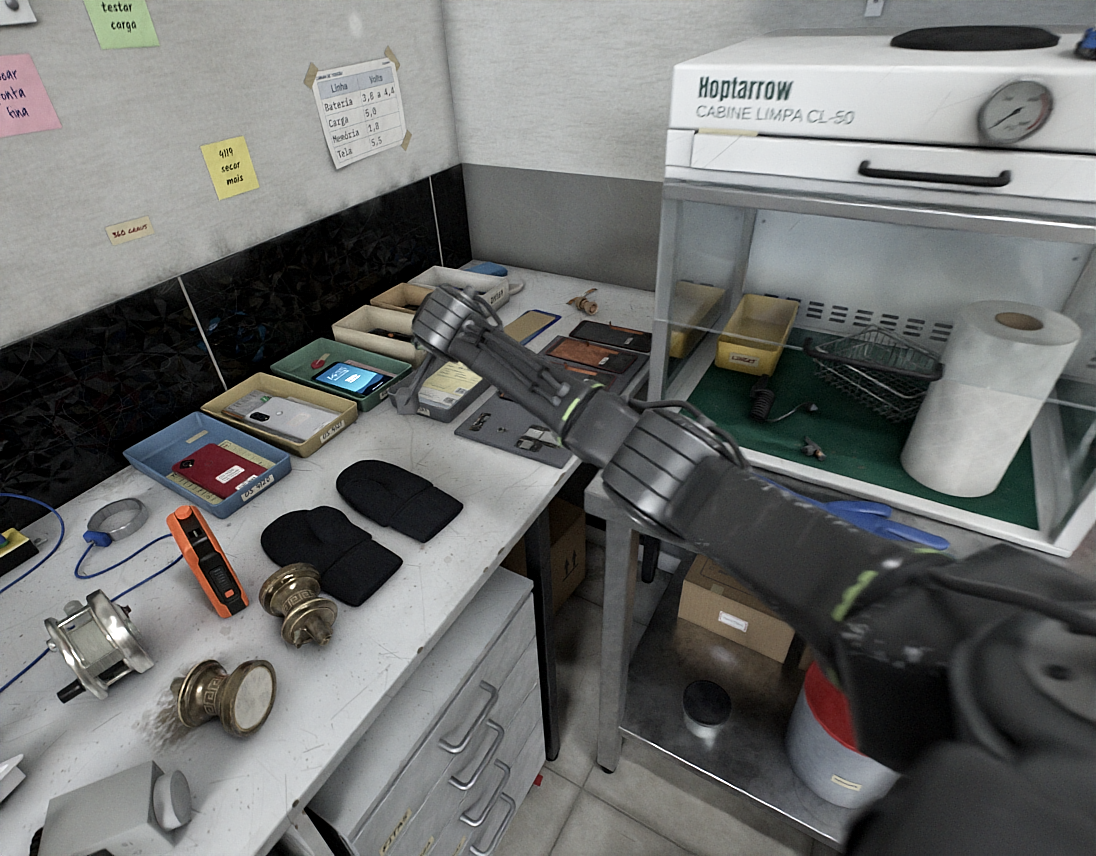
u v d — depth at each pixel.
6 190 0.696
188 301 0.911
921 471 0.752
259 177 0.959
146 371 0.884
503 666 0.911
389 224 1.224
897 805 0.144
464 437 0.907
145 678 0.612
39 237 0.735
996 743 0.193
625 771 1.320
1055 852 0.126
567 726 1.407
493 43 1.177
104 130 0.762
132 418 0.886
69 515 0.816
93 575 0.724
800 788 1.082
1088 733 0.177
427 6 1.158
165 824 0.474
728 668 1.276
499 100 1.235
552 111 1.191
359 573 0.686
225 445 0.918
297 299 1.080
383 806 0.705
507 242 1.420
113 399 0.855
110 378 0.844
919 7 0.839
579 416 0.521
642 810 1.256
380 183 1.180
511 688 0.968
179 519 0.625
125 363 0.855
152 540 0.769
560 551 1.547
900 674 0.241
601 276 1.340
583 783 1.305
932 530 0.712
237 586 0.655
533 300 1.287
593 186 1.233
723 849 1.193
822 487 0.780
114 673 0.607
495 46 1.178
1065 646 0.202
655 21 1.014
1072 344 0.611
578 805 1.270
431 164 1.289
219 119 0.880
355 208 1.137
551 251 1.371
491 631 0.849
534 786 1.305
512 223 1.384
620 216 1.239
